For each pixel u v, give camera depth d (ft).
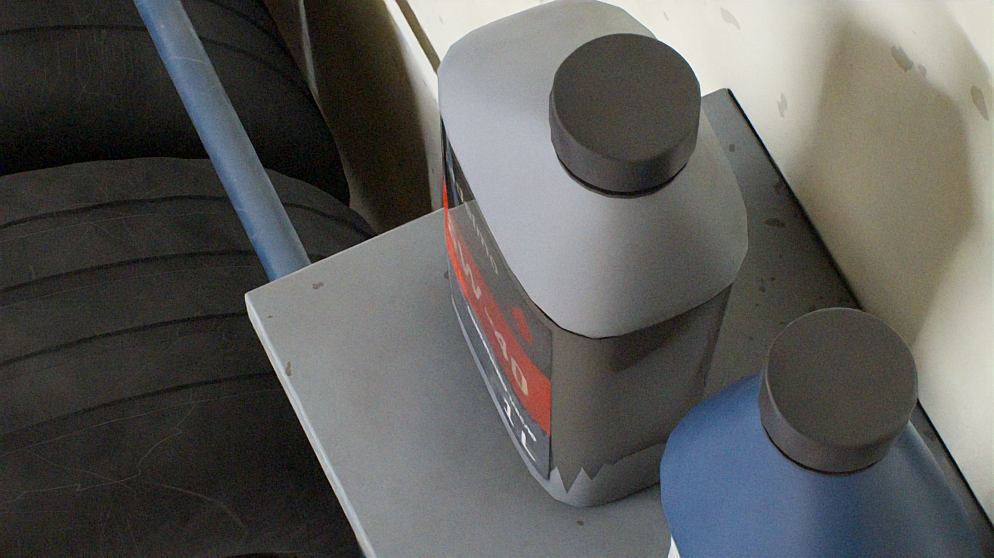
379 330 2.784
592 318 2.187
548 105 2.172
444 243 2.833
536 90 2.201
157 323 3.973
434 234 2.838
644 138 2.040
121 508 3.813
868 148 2.565
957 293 2.492
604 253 2.146
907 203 2.523
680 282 2.187
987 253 2.369
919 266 2.566
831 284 2.805
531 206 2.178
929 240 2.506
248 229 4.056
